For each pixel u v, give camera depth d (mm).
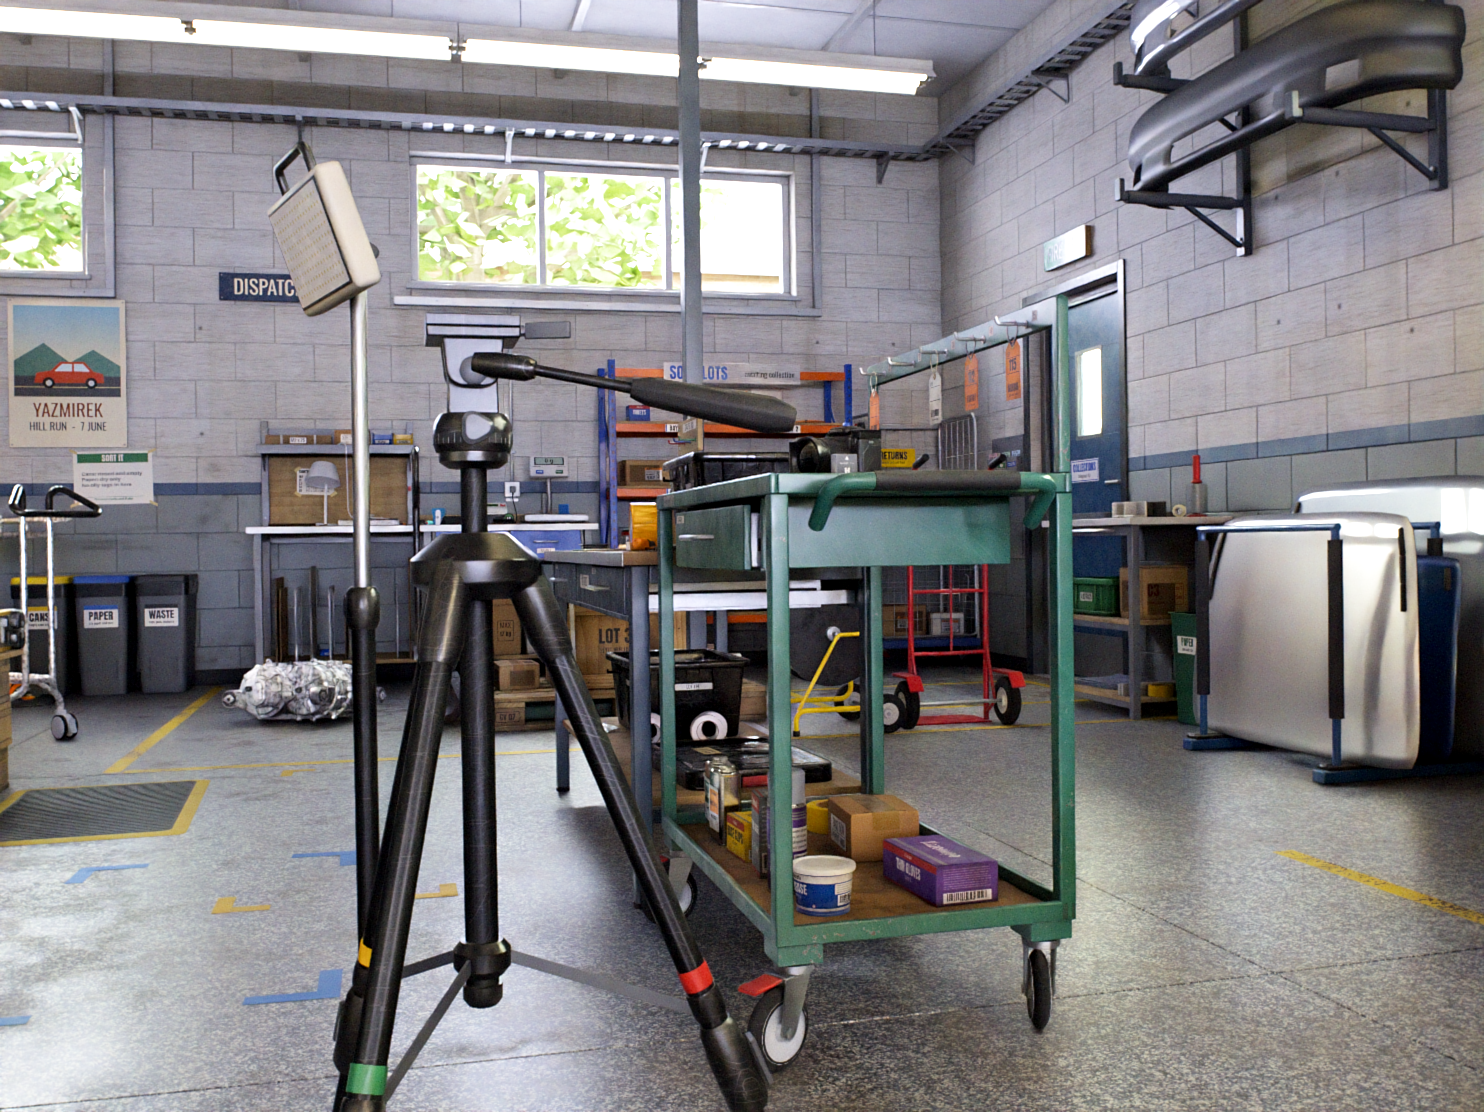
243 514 7749
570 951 2552
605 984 1086
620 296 8295
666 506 2648
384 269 7940
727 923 2728
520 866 3238
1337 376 5119
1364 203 4954
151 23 6138
